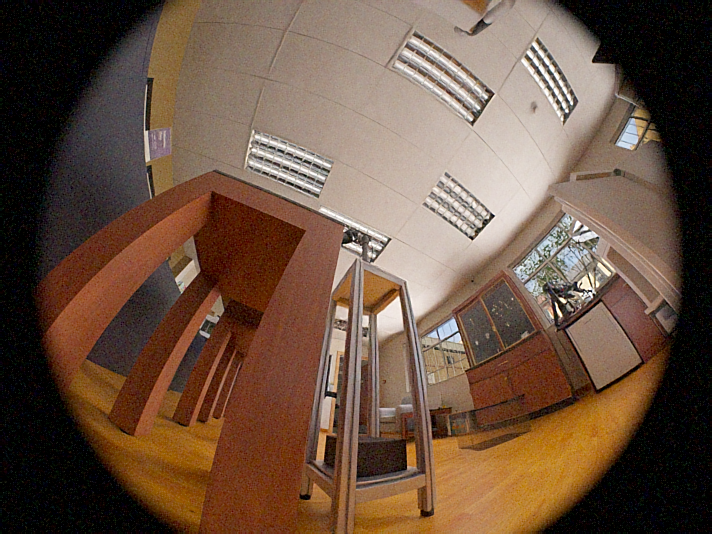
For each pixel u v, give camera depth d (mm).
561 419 489
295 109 1475
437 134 1588
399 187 2045
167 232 302
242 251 585
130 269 204
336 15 779
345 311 3774
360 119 1560
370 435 521
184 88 1049
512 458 350
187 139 1517
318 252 478
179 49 630
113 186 392
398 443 358
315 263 442
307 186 2132
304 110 1488
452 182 2012
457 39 836
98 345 374
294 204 598
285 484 113
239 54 954
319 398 557
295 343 278
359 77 1257
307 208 614
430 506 186
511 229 2254
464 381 2226
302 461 146
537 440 403
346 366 454
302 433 177
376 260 2803
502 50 773
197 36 632
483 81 1087
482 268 2819
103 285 135
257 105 1400
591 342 692
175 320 480
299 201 2215
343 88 1339
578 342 813
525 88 981
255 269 642
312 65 1160
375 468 283
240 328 1130
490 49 812
